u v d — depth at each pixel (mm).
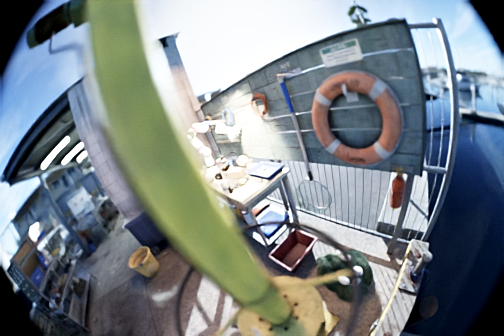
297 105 1153
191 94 2903
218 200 319
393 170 803
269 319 513
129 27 135
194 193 257
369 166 941
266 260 1652
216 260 297
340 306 896
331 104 942
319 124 993
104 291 1441
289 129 1350
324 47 742
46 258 702
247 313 666
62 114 1439
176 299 478
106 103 159
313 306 598
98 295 1328
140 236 2014
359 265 1014
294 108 1189
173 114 235
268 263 1605
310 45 784
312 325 502
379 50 521
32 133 815
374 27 456
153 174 213
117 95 160
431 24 216
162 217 245
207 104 2225
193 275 1695
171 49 2418
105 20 99
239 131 1888
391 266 961
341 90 764
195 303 1301
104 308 1098
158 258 2129
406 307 449
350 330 231
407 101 553
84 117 1634
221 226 302
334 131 1033
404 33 354
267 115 1455
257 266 404
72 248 3242
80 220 3002
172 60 2498
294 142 1384
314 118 1000
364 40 547
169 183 227
